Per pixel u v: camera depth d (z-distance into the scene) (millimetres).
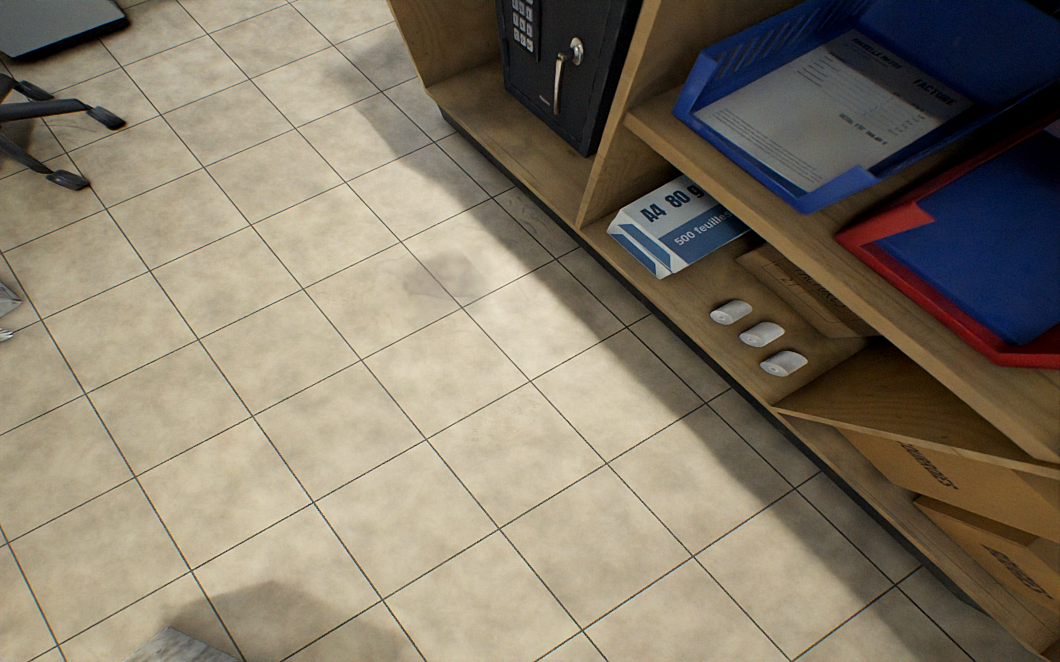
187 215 737
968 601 531
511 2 484
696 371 647
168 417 633
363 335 669
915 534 490
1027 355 232
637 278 590
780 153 297
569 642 543
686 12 237
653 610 553
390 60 840
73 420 633
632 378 645
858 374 491
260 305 686
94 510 595
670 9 226
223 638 547
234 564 573
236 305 686
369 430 625
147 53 851
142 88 824
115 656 543
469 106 683
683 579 563
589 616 551
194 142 784
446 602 557
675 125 312
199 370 654
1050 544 382
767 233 295
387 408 634
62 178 716
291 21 874
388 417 630
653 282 588
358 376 649
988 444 286
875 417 388
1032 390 252
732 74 307
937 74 319
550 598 558
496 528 584
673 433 620
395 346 663
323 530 585
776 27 273
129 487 604
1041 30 264
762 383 544
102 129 795
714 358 567
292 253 713
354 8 884
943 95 312
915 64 323
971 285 261
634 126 324
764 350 557
